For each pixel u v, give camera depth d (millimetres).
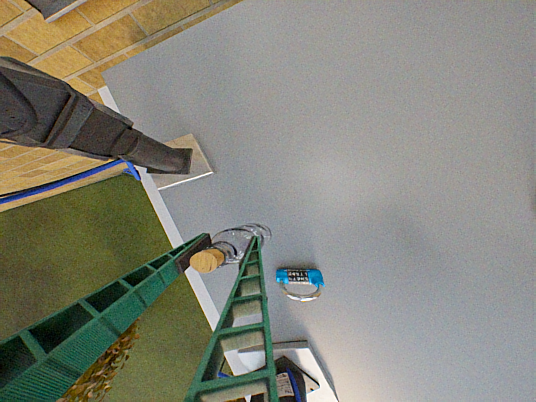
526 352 188
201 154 262
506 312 192
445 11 212
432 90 213
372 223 223
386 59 224
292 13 252
